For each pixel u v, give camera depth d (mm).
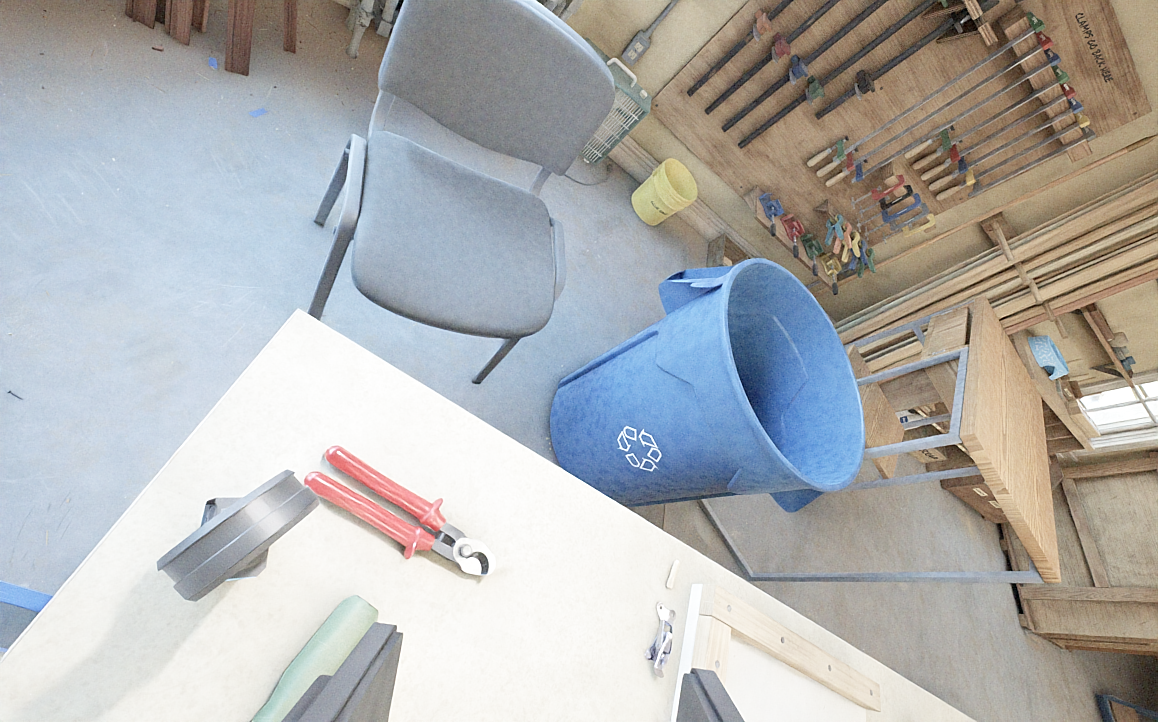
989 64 1802
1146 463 3649
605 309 2043
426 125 1771
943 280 2450
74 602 327
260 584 390
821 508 2577
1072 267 2333
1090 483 3887
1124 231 2126
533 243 1224
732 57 1907
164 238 1168
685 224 2655
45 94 1116
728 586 713
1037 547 1309
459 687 453
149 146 1211
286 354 454
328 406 462
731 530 2082
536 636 514
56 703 309
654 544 653
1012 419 1572
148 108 1236
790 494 1342
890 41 1800
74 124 1132
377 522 440
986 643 3306
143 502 363
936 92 1821
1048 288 2379
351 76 1641
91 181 1117
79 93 1157
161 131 1238
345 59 1648
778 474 1115
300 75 1526
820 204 2426
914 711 908
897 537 3004
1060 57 1745
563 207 2087
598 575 584
